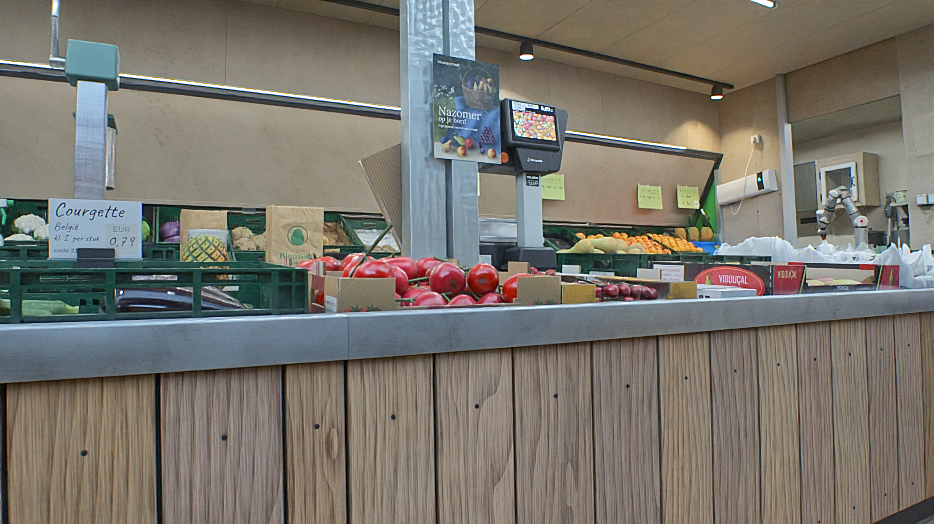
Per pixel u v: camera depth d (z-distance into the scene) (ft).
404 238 5.160
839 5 12.292
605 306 3.308
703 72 16.364
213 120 11.678
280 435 2.483
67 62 4.693
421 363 2.809
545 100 15.262
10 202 5.248
